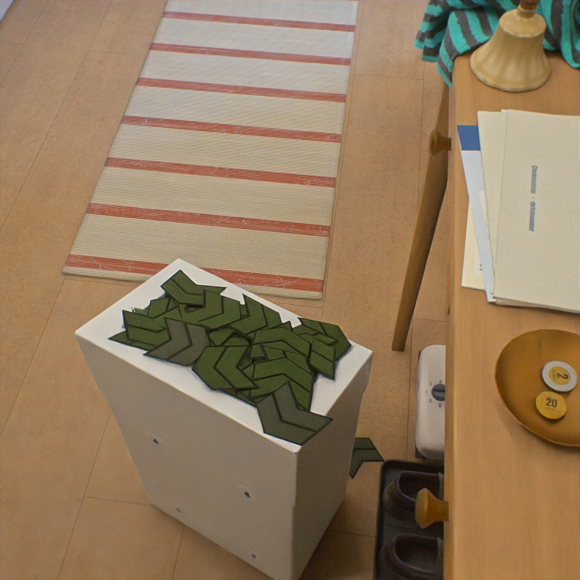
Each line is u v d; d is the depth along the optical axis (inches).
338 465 43.83
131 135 75.47
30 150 74.44
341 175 72.17
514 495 19.63
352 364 36.22
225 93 79.39
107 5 89.54
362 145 74.71
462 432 20.72
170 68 81.99
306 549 46.61
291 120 76.75
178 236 67.31
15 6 89.39
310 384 33.95
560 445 20.48
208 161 73.15
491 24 32.12
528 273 23.42
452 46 31.47
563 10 30.03
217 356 34.40
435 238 67.28
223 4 89.30
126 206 69.57
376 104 78.49
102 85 80.54
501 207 25.13
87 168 72.88
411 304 54.66
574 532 19.05
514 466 20.12
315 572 49.71
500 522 19.21
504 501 19.54
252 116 77.15
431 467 53.37
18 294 63.69
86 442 55.42
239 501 40.81
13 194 70.80
